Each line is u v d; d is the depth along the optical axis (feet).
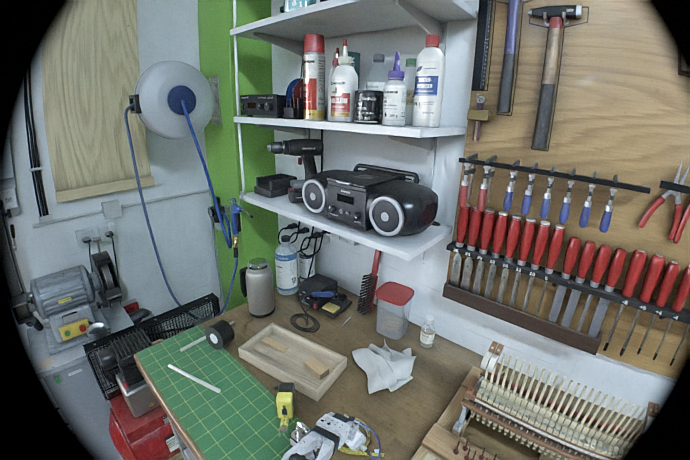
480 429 2.361
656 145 1.884
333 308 3.768
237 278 5.018
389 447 2.224
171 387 2.608
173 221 5.453
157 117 3.561
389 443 2.256
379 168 3.257
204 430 2.250
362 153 3.642
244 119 3.497
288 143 3.461
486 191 2.515
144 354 2.950
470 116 2.622
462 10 2.298
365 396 2.680
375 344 3.322
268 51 4.231
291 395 2.396
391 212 2.544
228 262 5.103
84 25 3.647
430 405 2.597
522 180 2.542
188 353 3.031
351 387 2.771
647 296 2.003
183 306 4.307
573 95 2.163
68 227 4.160
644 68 1.820
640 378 2.235
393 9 2.394
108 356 3.153
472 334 3.229
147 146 4.786
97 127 4.159
